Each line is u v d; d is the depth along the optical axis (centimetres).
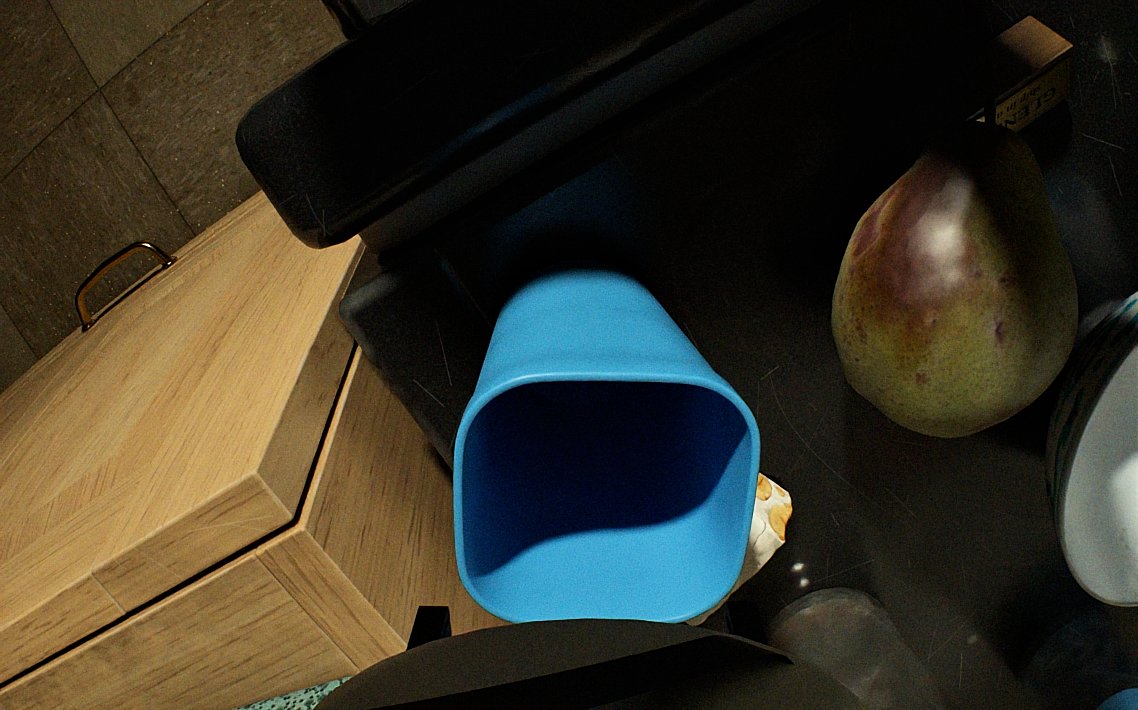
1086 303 31.0
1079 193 29.4
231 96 107.3
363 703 9.6
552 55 27.4
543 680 8.0
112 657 27.3
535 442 28.7
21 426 66.4
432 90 27.6
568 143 30.3
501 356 22.3
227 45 104.9
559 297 25.3
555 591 23.3
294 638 27.1
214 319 51.0
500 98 27.9
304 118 27.7
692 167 28.6
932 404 24.7
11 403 88.9
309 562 26.1
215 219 112.9
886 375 25.1
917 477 33.2
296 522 26.2
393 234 30.6
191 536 25.8
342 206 28.8
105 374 59.1
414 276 29.4
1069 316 24.1
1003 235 23.3
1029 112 26.9
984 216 23.4
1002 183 23.5
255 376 33.5
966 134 24.0
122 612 26.8
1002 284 23.1
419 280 29.4
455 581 33.2
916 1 26.8
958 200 23.7
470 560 22.1
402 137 28.1
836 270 30.0
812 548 34.1
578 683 8.1
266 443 26.6
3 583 31.5
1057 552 35.2
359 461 31.3
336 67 27.4
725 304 30.3
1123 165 29.0
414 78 27.5
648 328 23.2
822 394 31.7
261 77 106.7
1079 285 30.7
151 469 31.4
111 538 27.6
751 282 30.0
